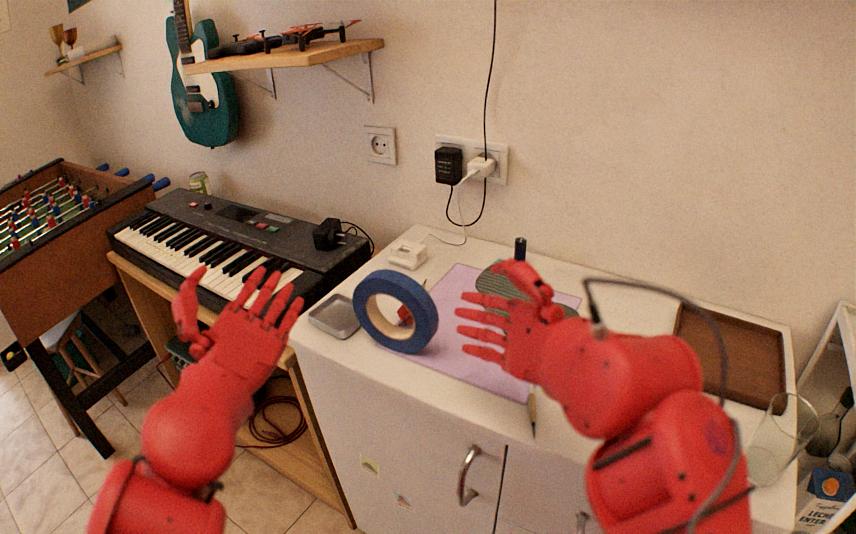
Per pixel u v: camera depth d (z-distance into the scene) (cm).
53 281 106.3
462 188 92.2
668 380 29.5
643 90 63.6
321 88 97.7
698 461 23.3
